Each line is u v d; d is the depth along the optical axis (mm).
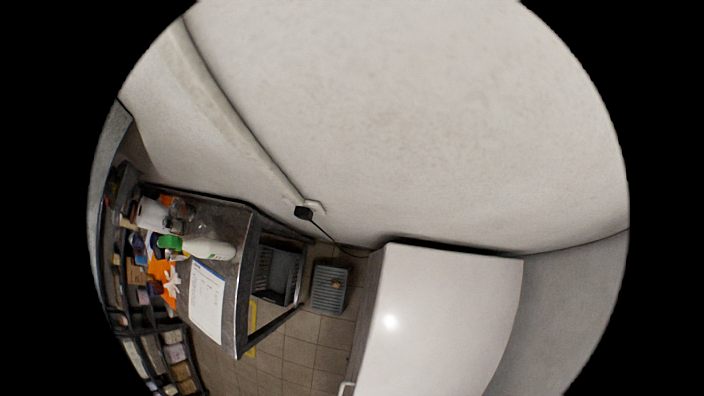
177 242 221
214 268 424
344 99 96
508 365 347
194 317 360
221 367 937
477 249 583
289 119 120
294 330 1152
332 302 1026
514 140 82
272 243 1340
